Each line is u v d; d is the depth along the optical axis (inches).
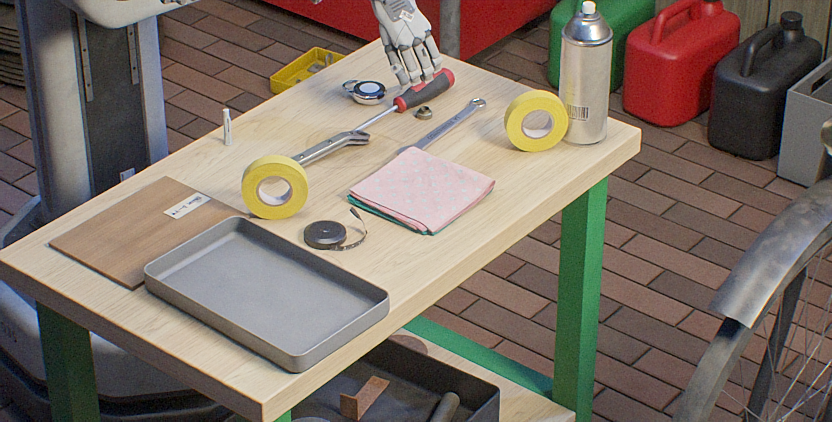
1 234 112.33
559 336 100.91
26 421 111.75
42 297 82.91
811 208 79.96
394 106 95.25
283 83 146.22
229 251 84.37
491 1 149.99
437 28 146.91
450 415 101.20
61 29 103.13
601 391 114.77
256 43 155.08
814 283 124.64
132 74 107.79
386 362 105.14
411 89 95.81
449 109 96.05
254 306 80.63
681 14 144.41
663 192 134.71
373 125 94.58
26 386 108.12
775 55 138.51
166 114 144.58
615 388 114.75
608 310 121.86
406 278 82.65
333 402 103.22
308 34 156.53
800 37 140.16
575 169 90.84
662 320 121.05
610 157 92.54
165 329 79.27
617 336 119.41
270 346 76.68
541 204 88.34
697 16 143.32
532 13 155.92
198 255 84.00
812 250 80.10
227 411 107.50
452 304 122.45
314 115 95.48
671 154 139.85
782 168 135.46
